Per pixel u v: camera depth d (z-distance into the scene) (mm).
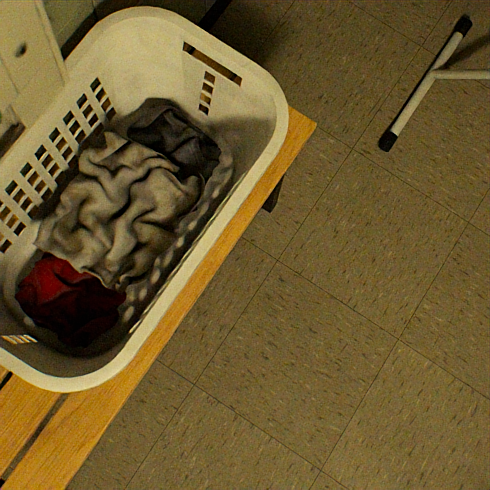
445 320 2228
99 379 1429
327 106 2349
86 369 1492
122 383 1680
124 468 2064
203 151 1763
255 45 2375
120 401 1671
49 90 1287
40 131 1573
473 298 2250
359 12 2432
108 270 1645
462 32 2418
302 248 2240
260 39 2381
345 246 2252
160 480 2064
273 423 2121
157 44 1666
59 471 1630
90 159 1671
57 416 1654
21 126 1280
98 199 1638
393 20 2436
